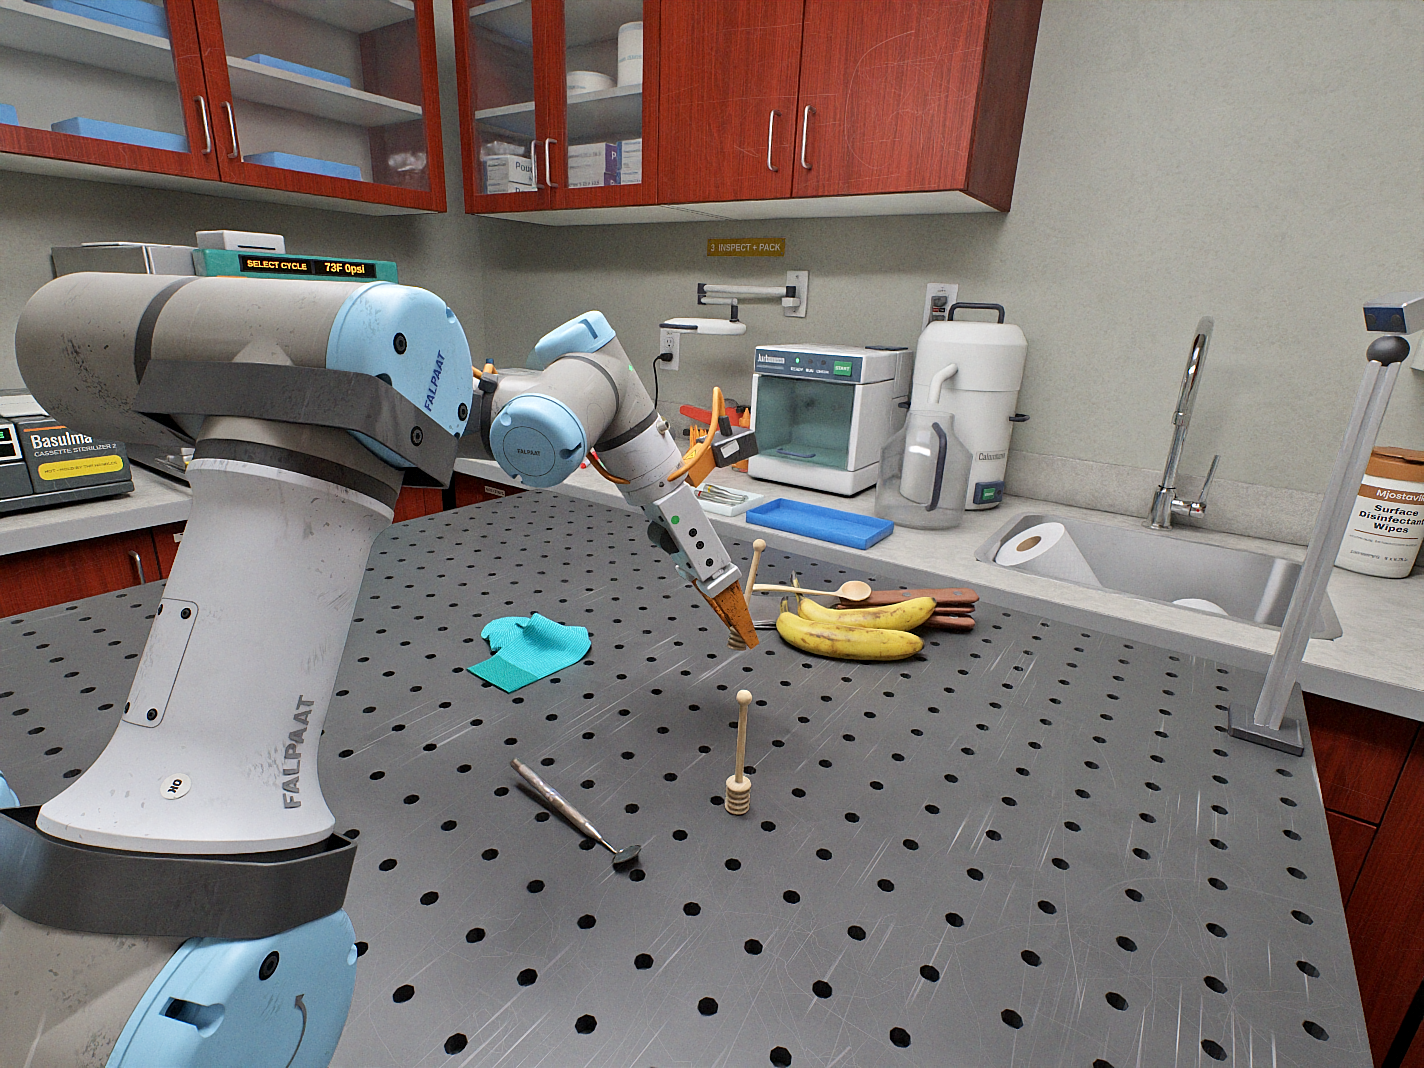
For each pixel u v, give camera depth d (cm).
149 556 132.6
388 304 26.8
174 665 24.3
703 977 44.5
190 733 23.8
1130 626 96.6
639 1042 40.5
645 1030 41.2
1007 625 96.3
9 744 63.7
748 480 163.3
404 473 30.9
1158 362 139.4
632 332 212.8
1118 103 133.5
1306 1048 41.6
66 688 72.7
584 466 167.6
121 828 21.9
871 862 54.3
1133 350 141.3
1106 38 132.2
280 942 23.2
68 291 29.2
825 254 173.0
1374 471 114.5
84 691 72.8
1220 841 58.0
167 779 23.1
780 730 70.6
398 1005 42.0
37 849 22.1
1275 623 124.7
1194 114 127.6
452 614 92.9
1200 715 76.3
